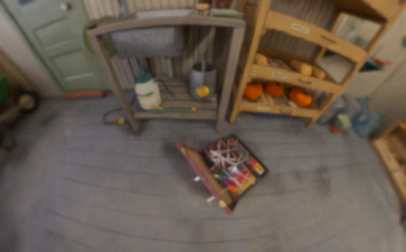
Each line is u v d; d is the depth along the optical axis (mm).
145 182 786
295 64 855
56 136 905
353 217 638
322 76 816
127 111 832
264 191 797
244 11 708
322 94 1064
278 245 590
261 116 1191
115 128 1015
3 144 742
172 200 738
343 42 470
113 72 603
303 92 1013
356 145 1078
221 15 431
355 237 548
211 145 871
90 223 575
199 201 747
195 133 1037
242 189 715
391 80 901
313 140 1074
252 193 788
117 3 635
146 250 549
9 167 627
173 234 621
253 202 754
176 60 1101
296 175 866
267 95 1130
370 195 728
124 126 1034
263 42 943
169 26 471
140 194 736
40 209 530
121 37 482
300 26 463
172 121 1094
